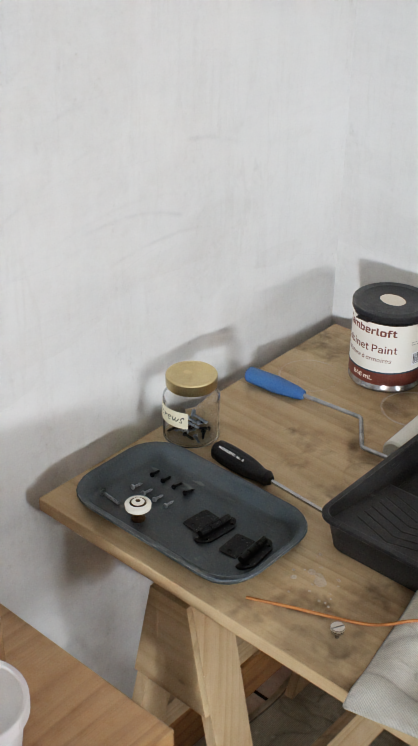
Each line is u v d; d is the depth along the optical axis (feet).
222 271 5.056
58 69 3.886
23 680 3.092
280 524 4.327
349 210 5.604
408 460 4.554
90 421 4.716
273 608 3.937
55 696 3.482
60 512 4.405
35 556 4.758
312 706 6.675
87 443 4.754
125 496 4.476
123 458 4.605
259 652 6.646
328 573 4.103
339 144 5.420
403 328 5.029
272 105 4.899
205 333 5.128
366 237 5.597
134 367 4.814
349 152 5.464
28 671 3.572
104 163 4.227
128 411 4.893
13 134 3.836
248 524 4.329
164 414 4.773
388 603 3.967
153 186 4.488
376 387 5.210
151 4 4.117
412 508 4.299
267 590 4.019
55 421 4.543
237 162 4.853
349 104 5.354
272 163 5.053
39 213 4.062
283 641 3.797
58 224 4.156
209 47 4.446
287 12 4.746
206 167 4.702
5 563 4.623
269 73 4.801
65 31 3.849
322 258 5.678
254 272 5.255
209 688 4.395
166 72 4.308
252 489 4.424
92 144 4.142
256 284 5.304
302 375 5.342
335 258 5.776
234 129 4.755
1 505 4.474
